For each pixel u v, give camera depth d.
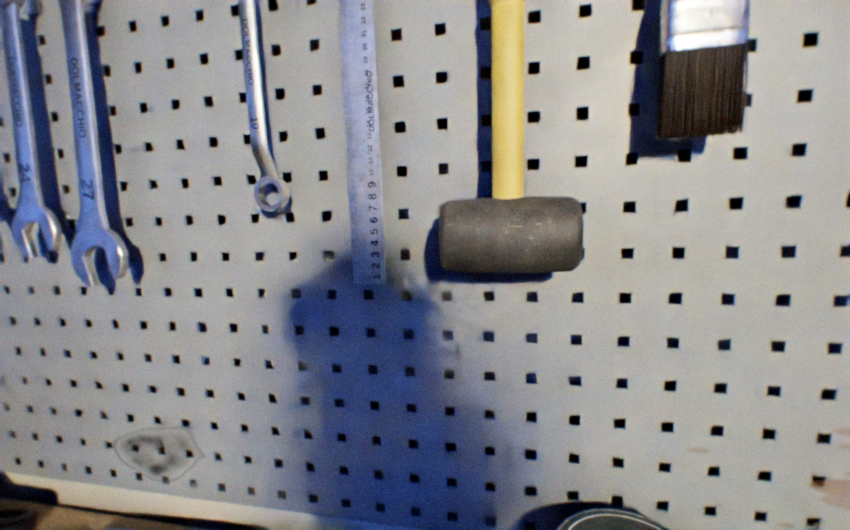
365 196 0.344
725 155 0.307
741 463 0.339
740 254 0.315
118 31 0.396
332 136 0.368
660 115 0.281
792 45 0.288
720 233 0.315
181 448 0.462
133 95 0.403
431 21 0.335
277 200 0.389
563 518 0.379
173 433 0.461
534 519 0.386
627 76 0.312
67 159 0.432
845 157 0.291
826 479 0.327
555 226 0.274
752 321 0.320
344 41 0.328
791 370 0.320
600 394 0.354
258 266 0.404
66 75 0.416
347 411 0.409
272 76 0.371
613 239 0.332
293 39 0.361
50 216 0.402
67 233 0.447
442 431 0.391
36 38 0.416
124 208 0.427
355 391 0.404
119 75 0.403
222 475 0.456
